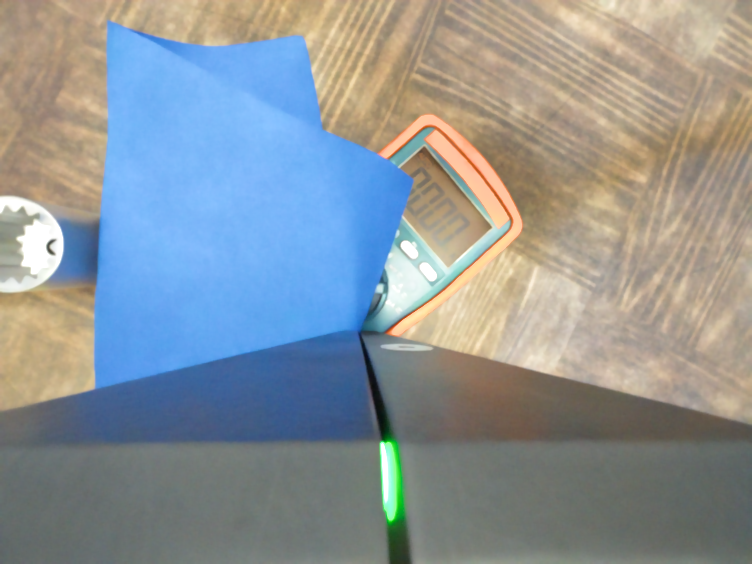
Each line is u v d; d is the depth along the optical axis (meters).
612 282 0.202
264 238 0.131
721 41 0.207
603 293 0.202
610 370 0.203
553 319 0.199
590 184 0.200
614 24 0.200
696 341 0.208
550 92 0.197
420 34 0.189
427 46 0.189
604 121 0.200
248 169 0.129
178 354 0.139
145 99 0.126
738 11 0.208
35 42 0.170
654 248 0.205
